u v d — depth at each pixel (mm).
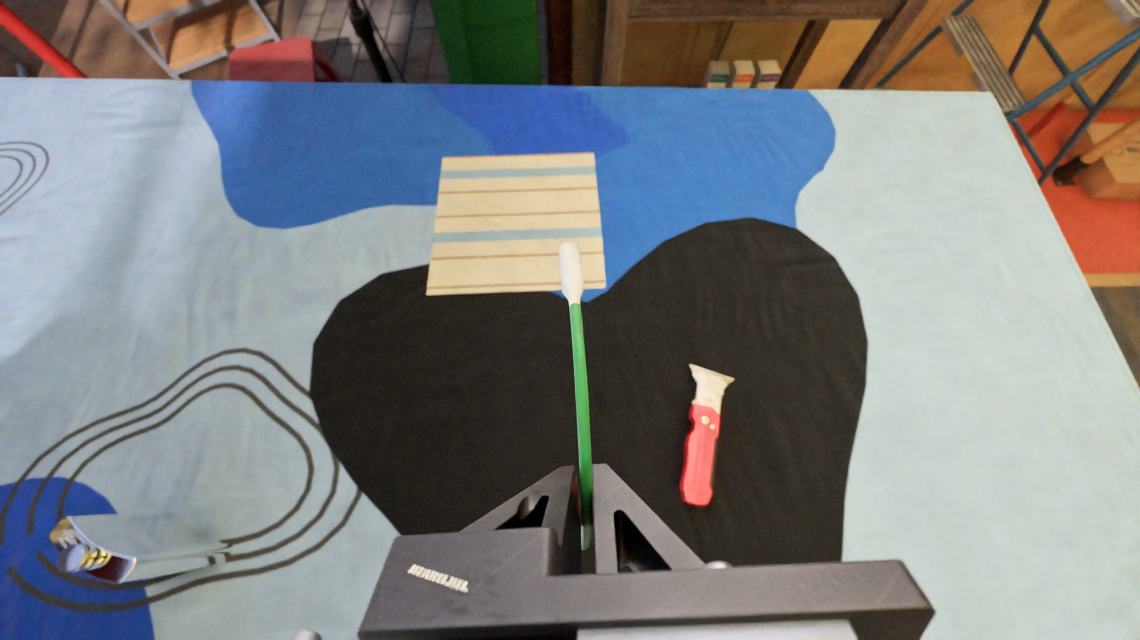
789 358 592
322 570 495
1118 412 562
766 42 1516
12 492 529
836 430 554
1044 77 1654
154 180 714
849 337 603
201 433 555
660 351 596
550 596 68
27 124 763
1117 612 477
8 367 590
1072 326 608
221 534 510
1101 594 484
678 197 697
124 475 536
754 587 65
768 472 535
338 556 501
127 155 735
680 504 521
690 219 681
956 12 1292
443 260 652
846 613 61
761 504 521
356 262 652
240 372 587
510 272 644
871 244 662
